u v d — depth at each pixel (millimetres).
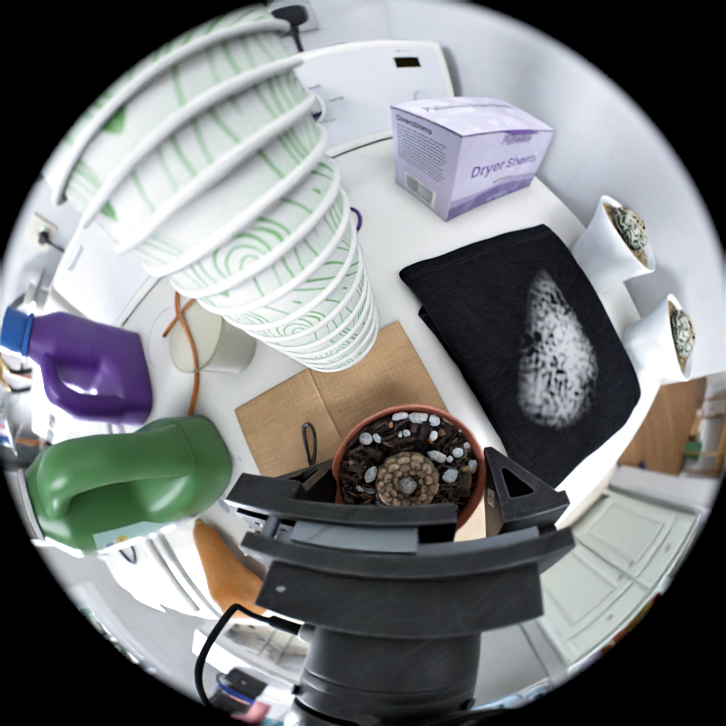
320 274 83
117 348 185
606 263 129
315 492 90
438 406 174
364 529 61
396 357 184
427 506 62
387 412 115
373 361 186
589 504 798
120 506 87
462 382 178
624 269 111
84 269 147
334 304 104
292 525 72
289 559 51
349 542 57
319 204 60
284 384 193
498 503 76
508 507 71
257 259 58
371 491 111
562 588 427
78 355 120
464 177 148
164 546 190
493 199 200
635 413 139
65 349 100
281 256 60
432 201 195
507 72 87
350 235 93
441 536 59
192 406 203
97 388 157
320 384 189
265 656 623
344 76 138
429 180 173
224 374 207
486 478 100
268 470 183
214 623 210
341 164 239
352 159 239
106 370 161
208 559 138
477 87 157
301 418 186
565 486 146
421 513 60
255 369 203
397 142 159
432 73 143
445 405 177
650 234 93
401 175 201
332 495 106
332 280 90
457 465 108
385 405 180
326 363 168
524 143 119
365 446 117
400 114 122
